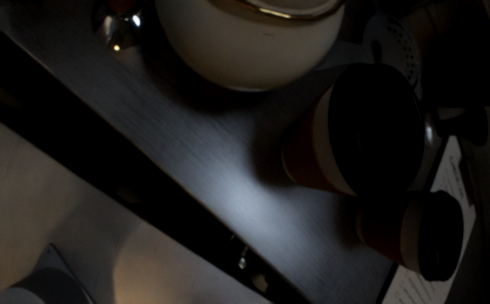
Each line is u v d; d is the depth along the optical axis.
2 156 0.085
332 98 0.079
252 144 0.153
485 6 0.107
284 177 0.174
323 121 0.090
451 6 0.138
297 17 0.058
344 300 0.250
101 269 0.198
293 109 0.156
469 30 0.147
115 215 0.190
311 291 0.224
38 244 0.143
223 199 0.157
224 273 0.279
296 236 0.197
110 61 0.079
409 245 0.151
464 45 0.170
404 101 0.083
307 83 0.152
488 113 0.223
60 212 0.151
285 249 0.196
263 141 0.156
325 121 0.088
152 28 0.079
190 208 0.876
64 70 0.062
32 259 0.142
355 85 0.072
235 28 0.059
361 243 0.236
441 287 0.359
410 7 0.130
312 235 0.204
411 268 0.167
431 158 0.252
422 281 0.316
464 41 0.165
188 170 0.137
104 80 0.083
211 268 0.268
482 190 0.350
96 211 0.176
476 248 0.422
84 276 0.188
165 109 0.114
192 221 0.728
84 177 0.162
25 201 0.120
